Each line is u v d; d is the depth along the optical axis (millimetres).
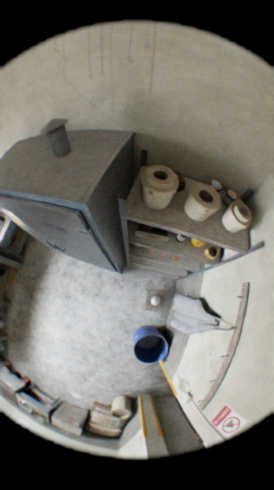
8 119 471
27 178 509
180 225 729
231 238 717
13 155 630
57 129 423
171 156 778
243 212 661
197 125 521
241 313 576
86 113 573
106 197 627
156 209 760
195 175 855
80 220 529
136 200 778
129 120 602
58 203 494
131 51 166
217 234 721
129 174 905
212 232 724
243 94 225
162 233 1115
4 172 551
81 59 185
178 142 667
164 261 1427
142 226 1131
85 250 1081
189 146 666
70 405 965
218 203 625
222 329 645
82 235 711
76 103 495
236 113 350
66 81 323
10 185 497
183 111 472
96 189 495
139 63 244
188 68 220
